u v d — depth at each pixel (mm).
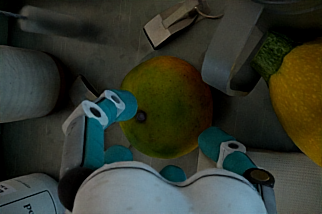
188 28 324
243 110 308
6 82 312
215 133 254
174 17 316
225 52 182
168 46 334
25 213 336
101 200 129
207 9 316
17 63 326
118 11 355
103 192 131
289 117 224
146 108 274
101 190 132
